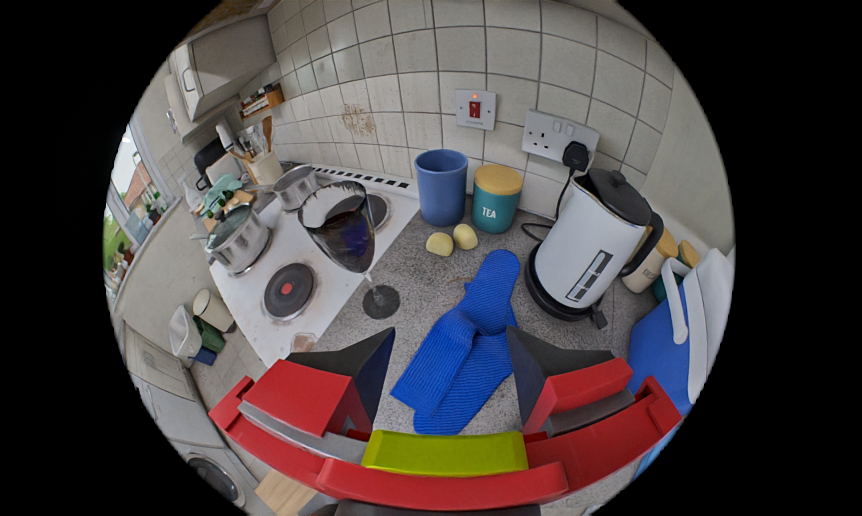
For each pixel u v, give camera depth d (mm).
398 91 414
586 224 212
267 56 387
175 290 864
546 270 306
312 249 497
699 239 176
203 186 894
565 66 209
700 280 91
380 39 314
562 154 314
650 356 160
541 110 301
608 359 54
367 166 663
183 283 940
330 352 85
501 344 262
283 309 382
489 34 231
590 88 210
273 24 296
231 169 828
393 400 260
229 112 824
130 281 411
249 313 385
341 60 388
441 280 388
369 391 78
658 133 164
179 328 849
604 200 179
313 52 383
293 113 619
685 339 92
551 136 303
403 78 381
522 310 331
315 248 498
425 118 443
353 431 54
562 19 136
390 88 414
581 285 250
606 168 296
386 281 398
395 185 597
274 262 482
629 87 153
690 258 170
